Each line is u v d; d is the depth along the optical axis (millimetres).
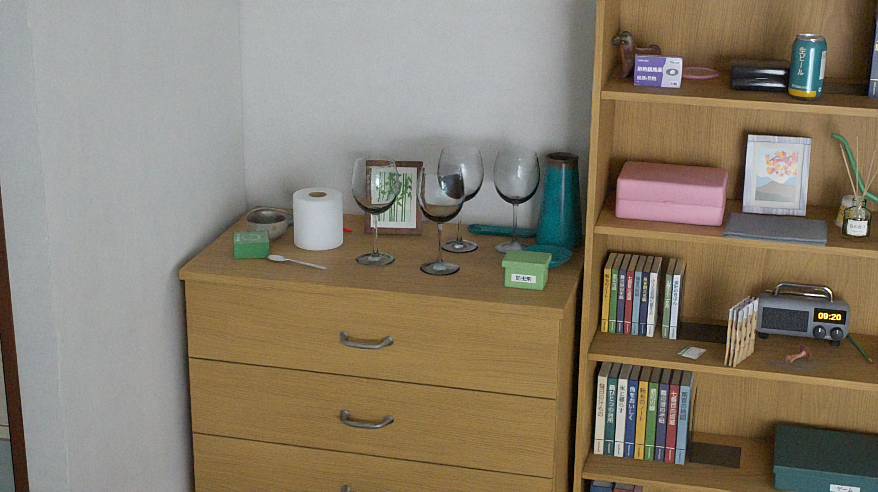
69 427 2619
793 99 2765
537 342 2832
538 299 2835
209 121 3137
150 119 2839
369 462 3016
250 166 3369
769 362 2968
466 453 2952
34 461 2639
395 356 2919
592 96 2818
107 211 2691
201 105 3085
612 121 3068
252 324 2976
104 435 2765
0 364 2612
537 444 2906
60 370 2565
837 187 3029
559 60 3107
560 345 2844
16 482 2658
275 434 3050
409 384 2932
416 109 3223
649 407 3109
